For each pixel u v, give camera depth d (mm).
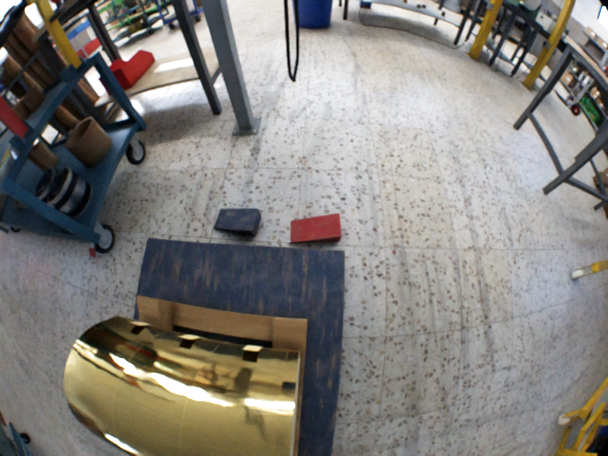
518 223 751
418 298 670
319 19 1339
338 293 552
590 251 646
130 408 187
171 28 1746
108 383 204
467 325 619
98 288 697
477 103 1069
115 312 663
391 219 776
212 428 192
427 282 688
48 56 385
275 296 554
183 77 835
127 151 811
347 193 818
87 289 693
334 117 970
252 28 1490
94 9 477
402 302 669
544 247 698
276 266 582
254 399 234
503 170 862
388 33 1437
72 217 601
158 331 353
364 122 957
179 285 566
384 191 819
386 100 1025
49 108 306
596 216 736
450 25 1843
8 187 223
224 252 599
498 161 883
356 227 769
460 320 629
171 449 162
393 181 835
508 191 815
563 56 346
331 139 918
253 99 1041
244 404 225
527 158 904
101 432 156
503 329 592
